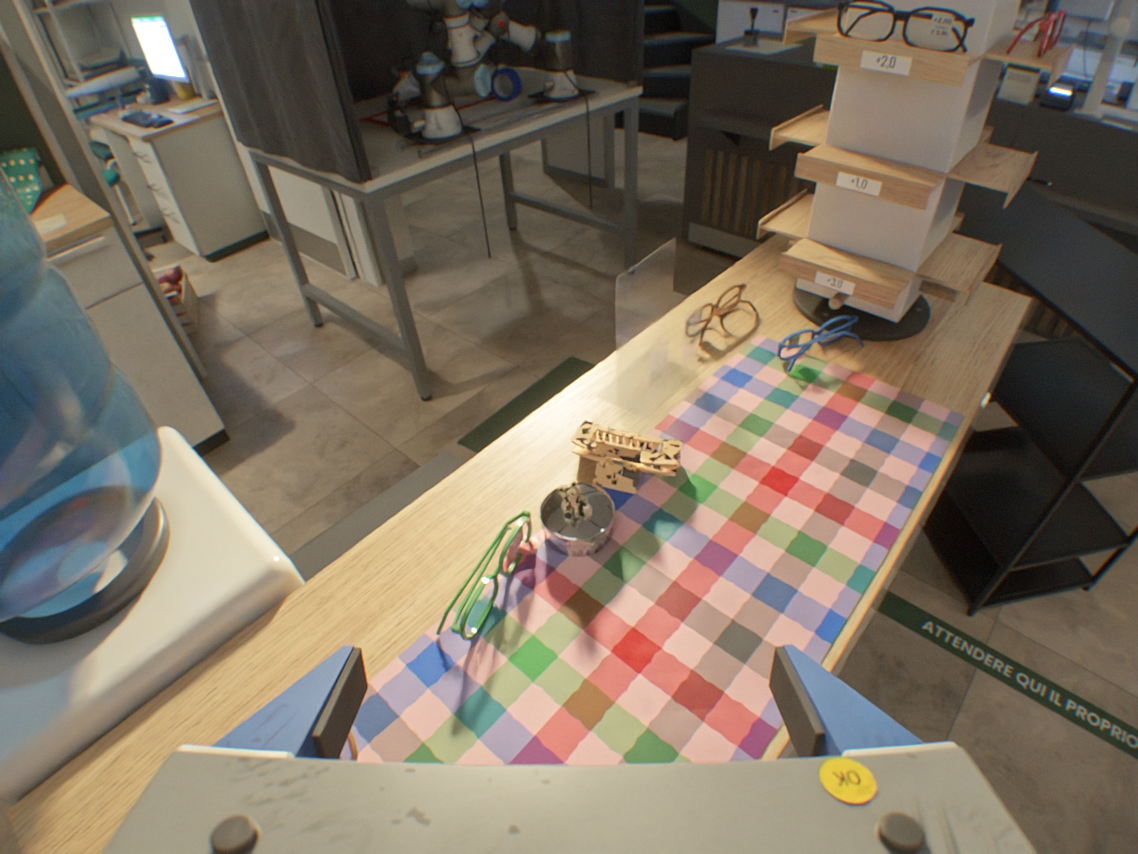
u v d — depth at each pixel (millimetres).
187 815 76
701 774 85
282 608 543
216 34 1779
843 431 672
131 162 3508
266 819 77
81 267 1520
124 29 3686
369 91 2424
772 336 816
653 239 3152
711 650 493
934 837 73
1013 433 1663
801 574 540
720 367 770
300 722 120
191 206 3069
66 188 1736
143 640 489
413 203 3717
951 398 705
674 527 588
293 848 73
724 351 796
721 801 81
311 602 547
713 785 83
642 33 2188
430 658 501
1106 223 1610
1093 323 1064
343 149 1615
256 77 1758
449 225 3430
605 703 465
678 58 4631
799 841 74
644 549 571
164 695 482
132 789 425
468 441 1442
